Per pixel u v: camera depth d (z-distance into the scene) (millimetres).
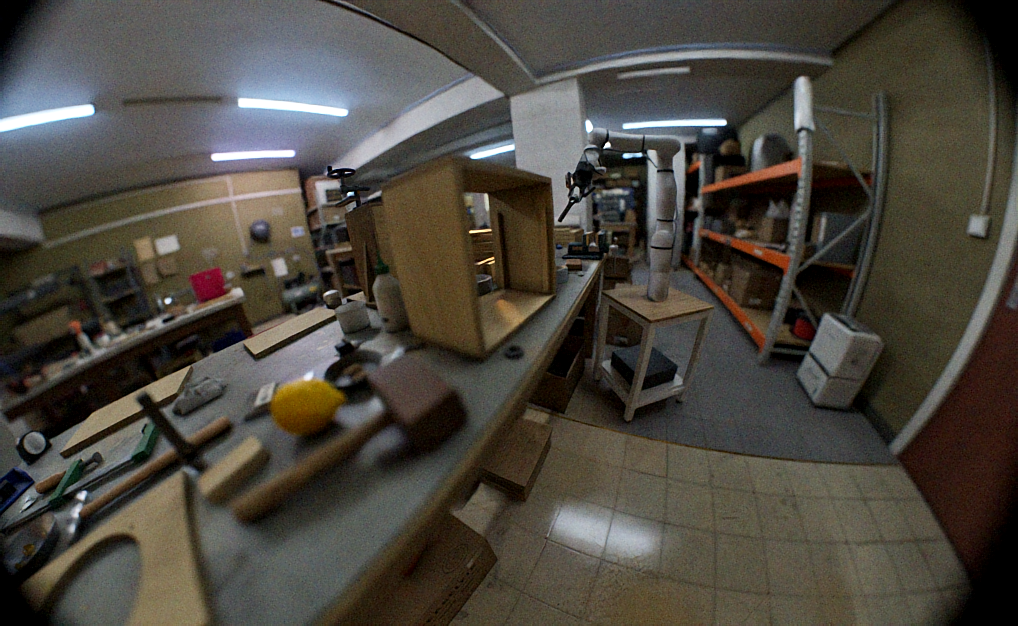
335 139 2666
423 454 220
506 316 510
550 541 597
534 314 523
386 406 240
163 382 286
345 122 2281
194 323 971
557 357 1587
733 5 470
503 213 611
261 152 2155
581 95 1647
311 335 543
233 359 429
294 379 354
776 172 919
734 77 1013
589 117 2559
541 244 568
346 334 531
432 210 315
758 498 491
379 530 141
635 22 848
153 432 159
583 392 1305
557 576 481
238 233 2559
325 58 1120
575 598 408
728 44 776
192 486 125
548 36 1089
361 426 213
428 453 218
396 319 509
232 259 2538
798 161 692
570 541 585
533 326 484
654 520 581
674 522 550
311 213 3791
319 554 111
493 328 461
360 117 2273
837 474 373
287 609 64
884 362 420
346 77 1449
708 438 824
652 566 440
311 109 1698
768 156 1149
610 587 417
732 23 594
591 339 1548
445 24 839
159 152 985
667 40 944
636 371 934
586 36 1060
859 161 498
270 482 142
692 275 3092
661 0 622
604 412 1135
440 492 182
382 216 629
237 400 286
